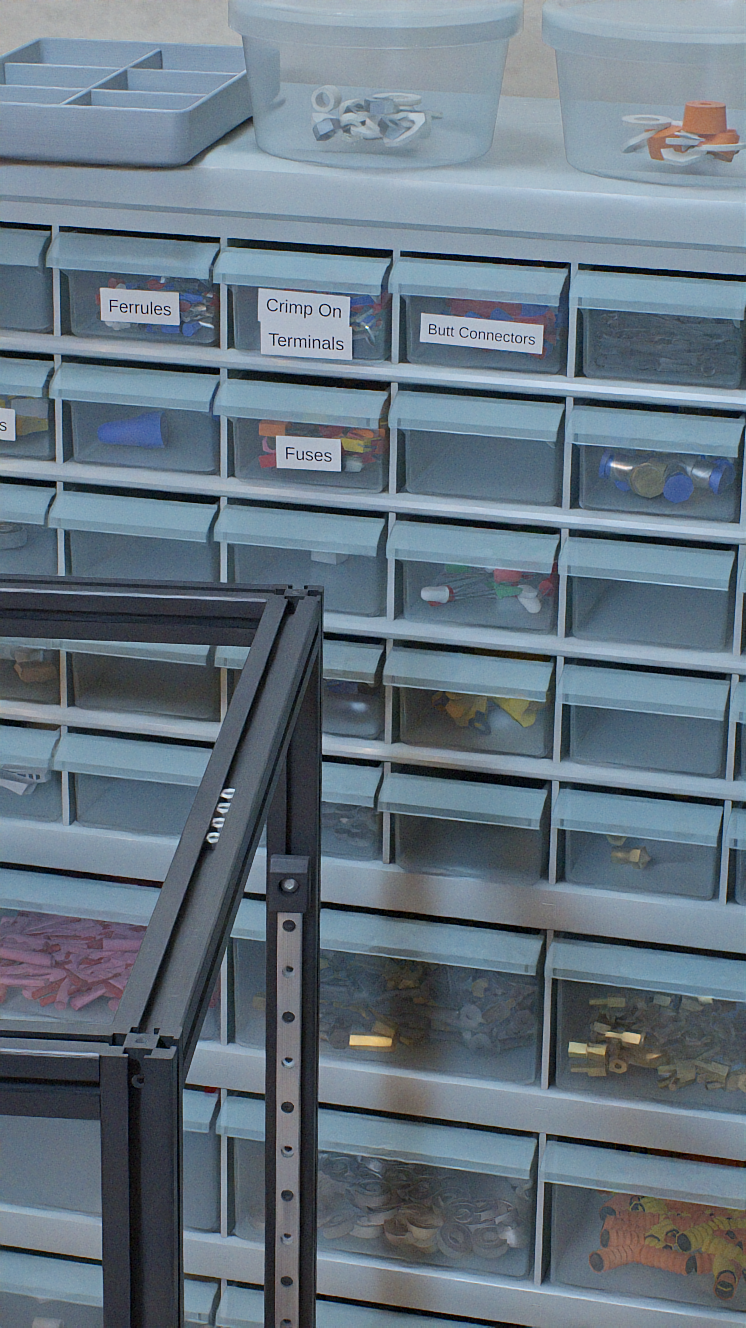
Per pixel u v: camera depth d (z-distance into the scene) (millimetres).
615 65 1125
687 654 1010
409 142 1039
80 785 1097
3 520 1045
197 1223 1135
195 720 1067
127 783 1128
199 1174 1169
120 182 1007
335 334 1002
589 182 974
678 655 1010
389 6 1137
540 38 1128
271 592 933
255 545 1073
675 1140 1064
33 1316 1216
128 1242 661
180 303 1027
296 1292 993
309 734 937
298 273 991
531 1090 1074
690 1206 1126
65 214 1018
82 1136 1195
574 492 1012
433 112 1023
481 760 1039
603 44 1123
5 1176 1165
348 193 989
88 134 991
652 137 991
